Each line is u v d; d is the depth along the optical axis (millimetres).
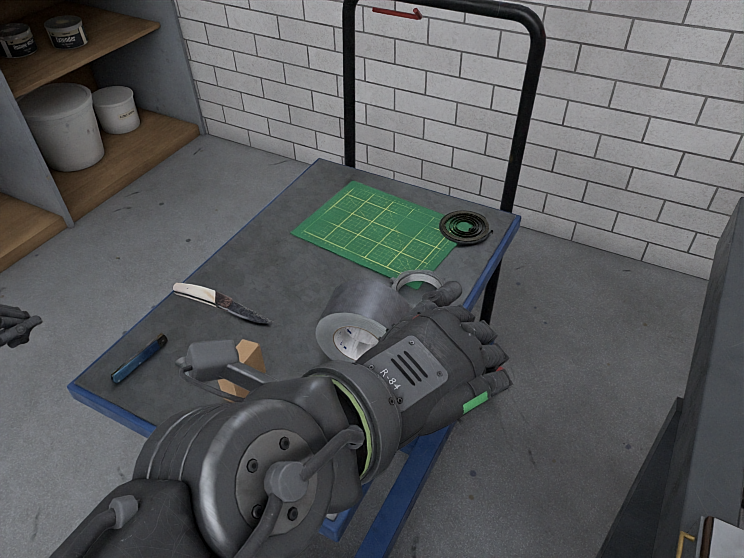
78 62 2164
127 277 2051
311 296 1084
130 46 2589
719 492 686
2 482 1519
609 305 1908
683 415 859
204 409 274
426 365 342
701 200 1824
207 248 2153
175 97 2652
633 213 1956
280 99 2387
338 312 874
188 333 1026
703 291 1944
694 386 855
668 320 1857
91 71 2819
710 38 1556
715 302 934
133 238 2202
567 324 1853
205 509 227
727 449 724
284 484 237
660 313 1879
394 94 2113
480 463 1522
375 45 2030
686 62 1615
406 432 327
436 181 2262
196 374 333
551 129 1911
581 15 1665
